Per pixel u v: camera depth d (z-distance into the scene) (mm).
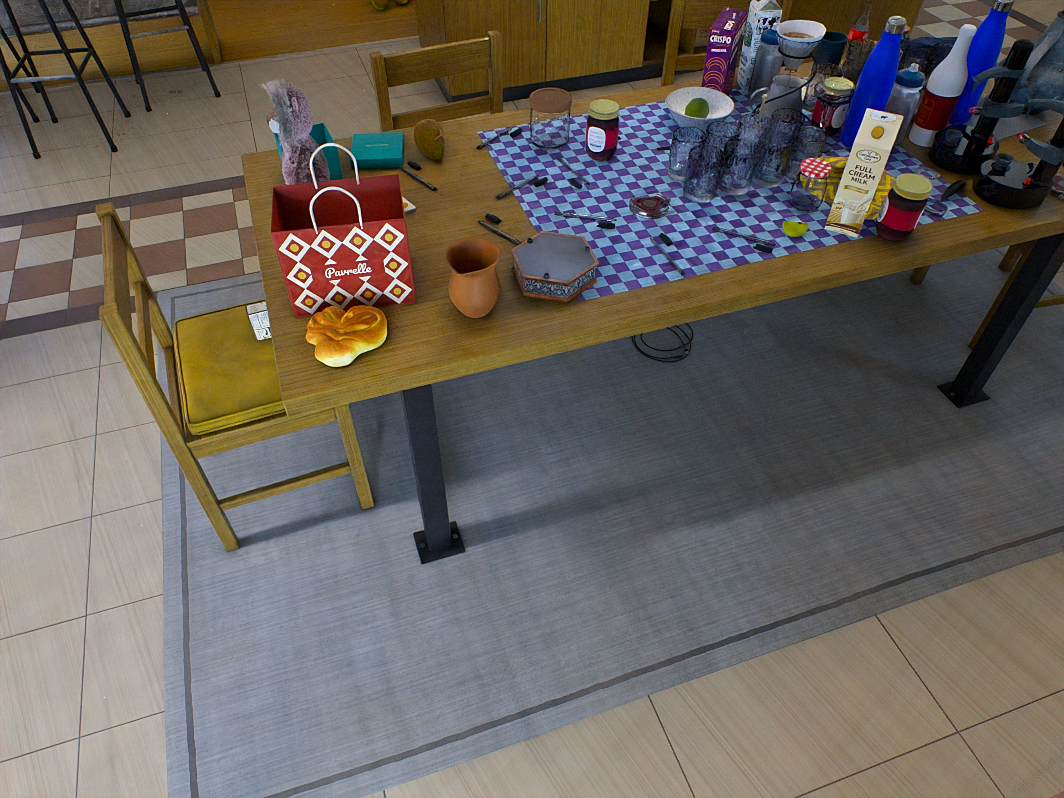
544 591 1929
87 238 2971
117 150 3418
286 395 1357
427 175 1855
